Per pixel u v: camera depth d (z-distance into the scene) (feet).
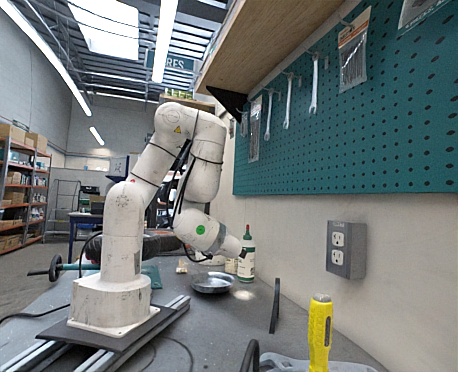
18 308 8.224
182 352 1.459
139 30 17.231
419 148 1.304
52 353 1.405
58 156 25.131
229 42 2.627
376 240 1.589
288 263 2.520
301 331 1.779
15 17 10.075
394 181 1.430
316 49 2.212
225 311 2.077
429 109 1.280
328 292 1.959
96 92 28.767
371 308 1.574
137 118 30.394
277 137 2.780
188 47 19.472
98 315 1.436
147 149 2.051
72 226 10.629
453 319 1.240
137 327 1.498
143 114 30.664
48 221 18.212
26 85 18.179
